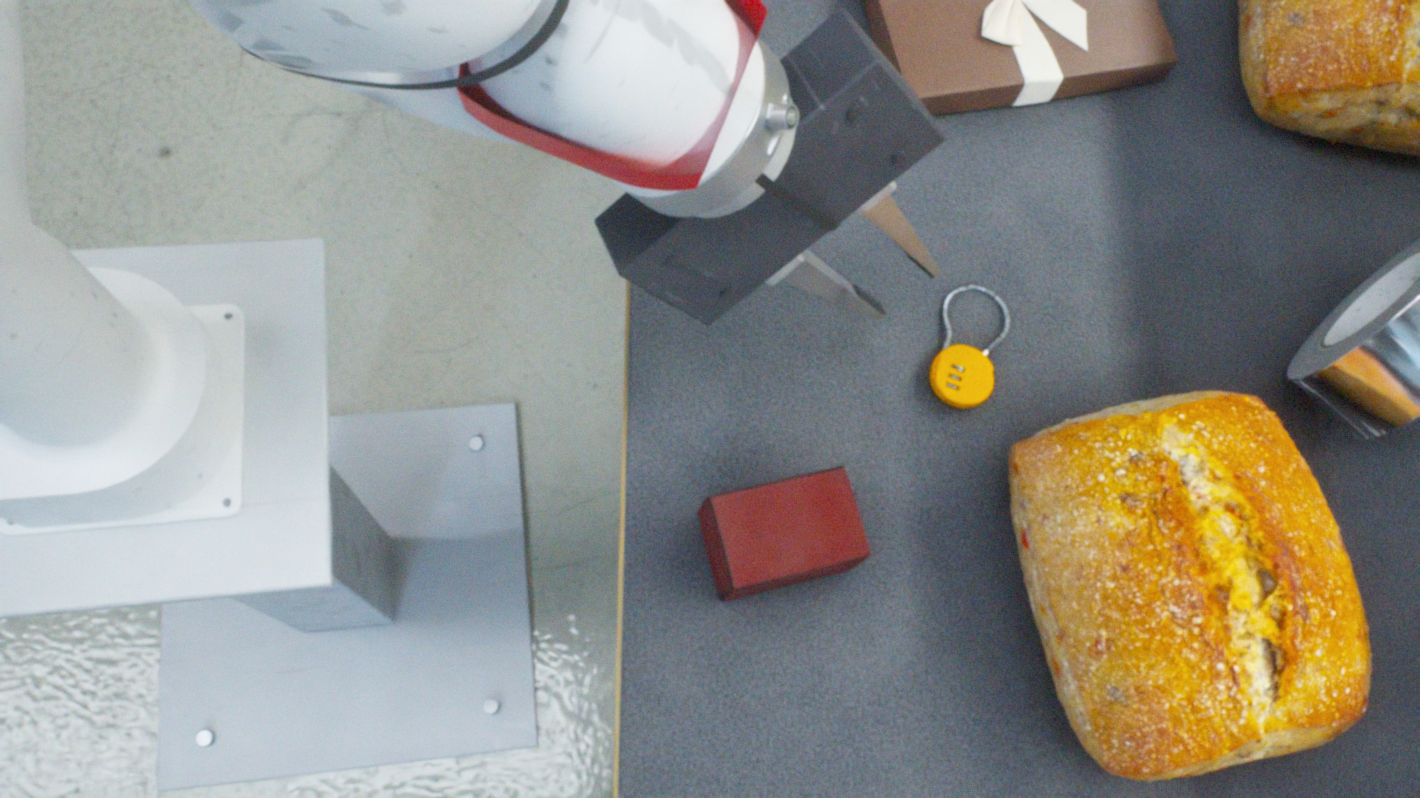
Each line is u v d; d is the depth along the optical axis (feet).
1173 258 2.403
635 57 1.216
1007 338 2.301
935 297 2.309
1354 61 2.310
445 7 1.016
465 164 4.998
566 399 4.737
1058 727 2.080
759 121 1.388
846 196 1.650
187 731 4.152
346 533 3.486
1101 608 1.901
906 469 2.193
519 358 4.765
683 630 2.051
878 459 2.192
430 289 4.808
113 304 1.813
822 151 1.551
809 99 1.495
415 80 1.332
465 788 4.245
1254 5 2.455
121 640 4.254
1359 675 1.924
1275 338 2.375
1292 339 2.379
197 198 4.804
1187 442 1.981
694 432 2.164
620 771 1.968
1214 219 2.444
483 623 4.390
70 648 4.225
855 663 2.071
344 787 4.196
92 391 1.787
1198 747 1.866
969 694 2.079
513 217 4.951
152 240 4.726
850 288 1.949
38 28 4.947
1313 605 1.870
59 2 4.995
